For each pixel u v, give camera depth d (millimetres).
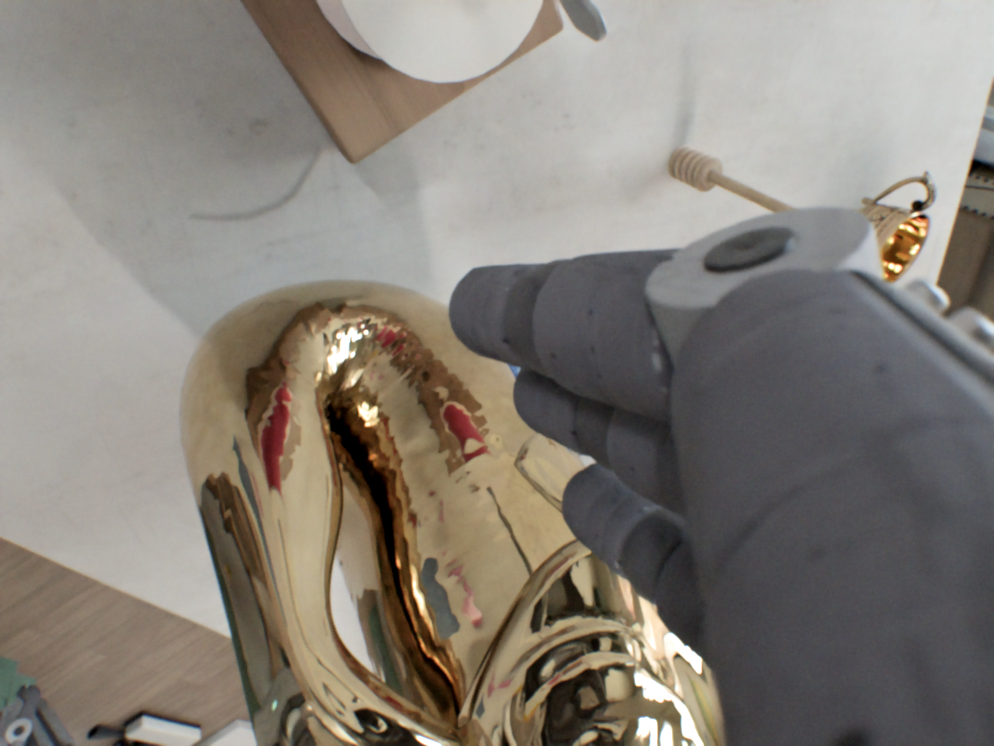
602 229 327
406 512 174
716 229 371
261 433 162
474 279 80
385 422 200
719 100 310
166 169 210
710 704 132
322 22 188
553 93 264
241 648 131
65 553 286
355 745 105
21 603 1158
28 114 180
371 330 222
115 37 179
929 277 566
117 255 219
